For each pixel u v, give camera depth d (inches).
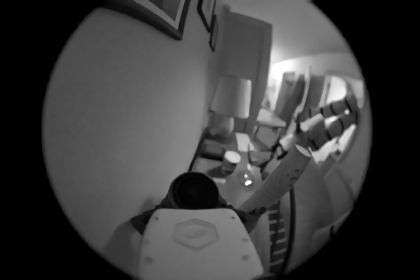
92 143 2.10
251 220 3.39
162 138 8.16
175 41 5.76
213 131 33.84
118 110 3.32
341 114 7.92
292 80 96.94
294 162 5.78
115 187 3.16
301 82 46.55
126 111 3.84
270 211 32.41
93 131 2.13
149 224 2.26
